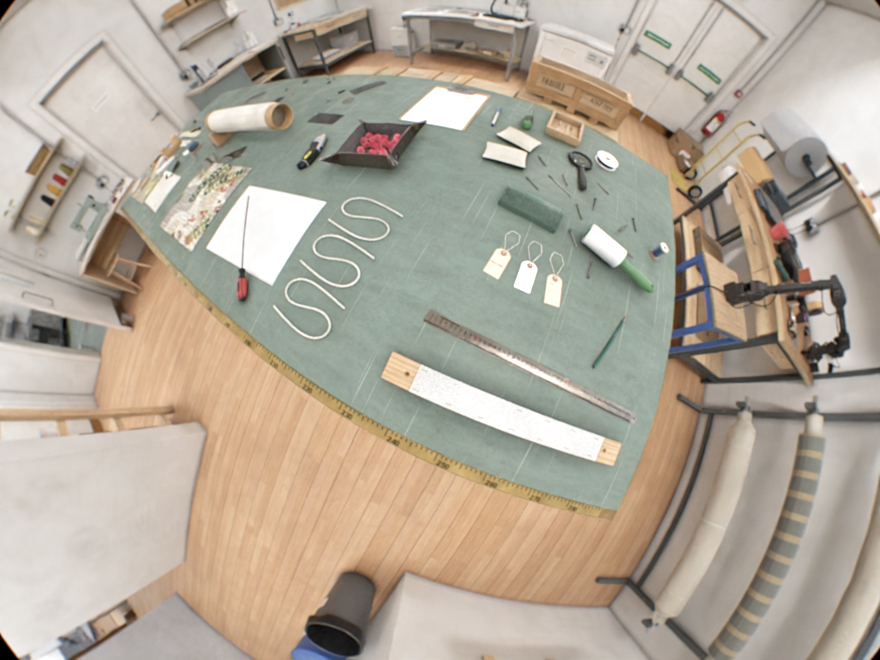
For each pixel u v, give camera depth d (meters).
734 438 0.695
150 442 0.671
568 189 0.499
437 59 2.256
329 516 1.072
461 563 1.016
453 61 2.234
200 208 0.498
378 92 0.613
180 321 1.326
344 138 0.541
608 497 0.342
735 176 0.778
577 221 0.476
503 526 1.078
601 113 1.062
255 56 1.382
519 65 2.100
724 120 1.133
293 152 0.536
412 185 0.489
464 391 0.373
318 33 1.464
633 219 0.482
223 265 0.448
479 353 0.408
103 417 0.538
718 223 1.413
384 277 0.437
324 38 1.950
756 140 0.759
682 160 1.753
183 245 0.466
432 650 0.488
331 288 0.432
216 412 1.182
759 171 0.694
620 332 0.418
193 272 0.446
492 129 0.549
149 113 0.807
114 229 1.030
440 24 1.831
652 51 1.096
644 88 1.595
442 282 0.435
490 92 0.613
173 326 1.315
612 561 0.966
